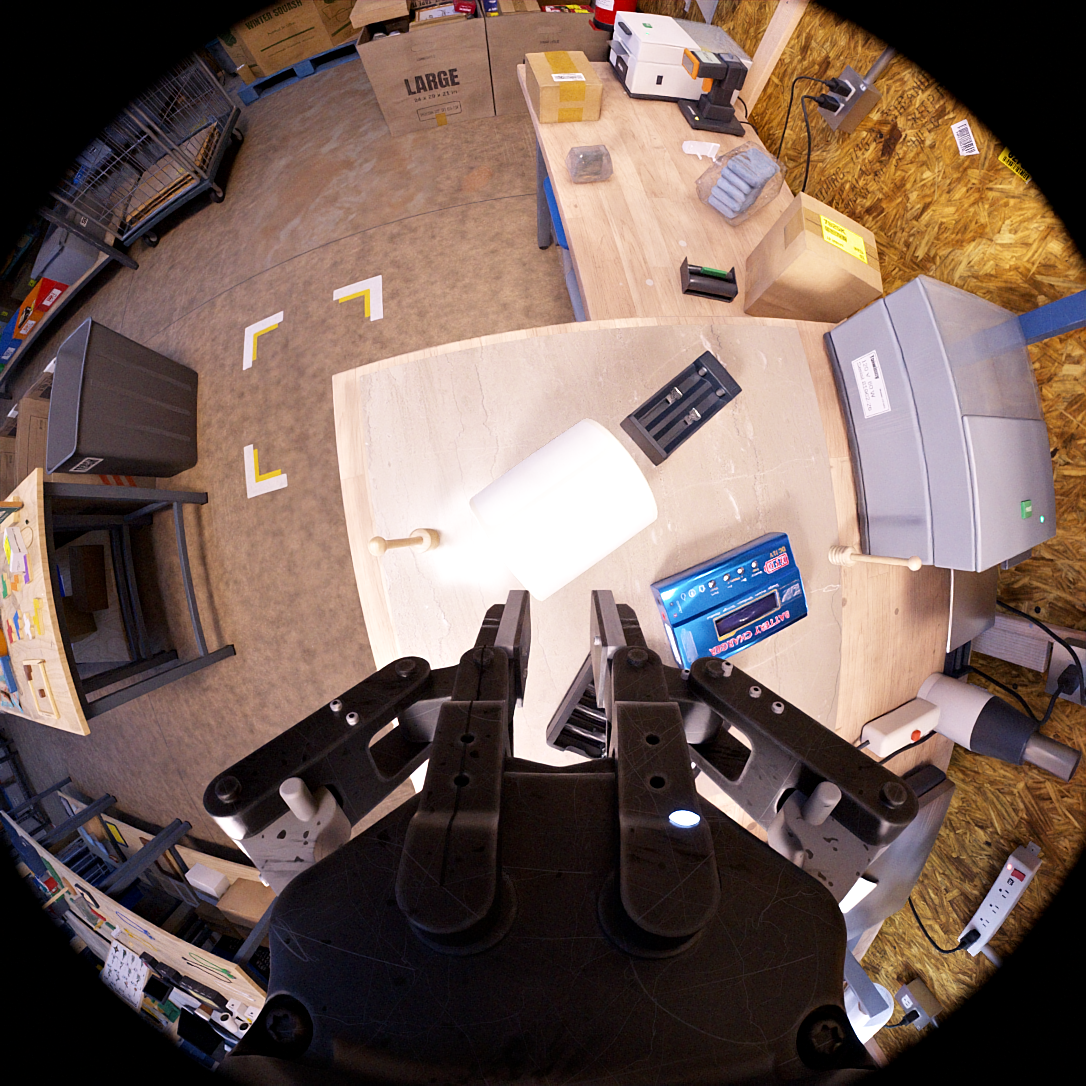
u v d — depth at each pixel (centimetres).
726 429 31.7
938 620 33.6
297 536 121.6
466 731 6.0
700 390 29.9
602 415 31.6
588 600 32.8
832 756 5.3
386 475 31.8
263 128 102.2
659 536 32.4
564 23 58.9
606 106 44.0
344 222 111.6
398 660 8.8
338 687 125.8
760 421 31.7
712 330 31.0
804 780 5.3
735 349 31.1
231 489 119.9
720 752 8.0
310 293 114.3
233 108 79.0
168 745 128.8
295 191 108.9
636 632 10.8
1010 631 28.3
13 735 133.1
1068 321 10.7
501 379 31.3
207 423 117.6
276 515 120.9
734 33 29.9
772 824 5.4
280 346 115.9
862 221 37.0
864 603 33.2
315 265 113.2
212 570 122.2
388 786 7.4
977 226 18.5
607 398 31.5
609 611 11.2
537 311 116.5
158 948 58.4
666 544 32.5
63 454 65.6
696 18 33.7
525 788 5.6
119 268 107.0
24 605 46.5
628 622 11.3
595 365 31.2
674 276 47.6
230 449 118.7
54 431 60.7
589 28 61.2
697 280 44.8
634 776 5.1
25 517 44.6
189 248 109.1
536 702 33.4
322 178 108.7
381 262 113.9
